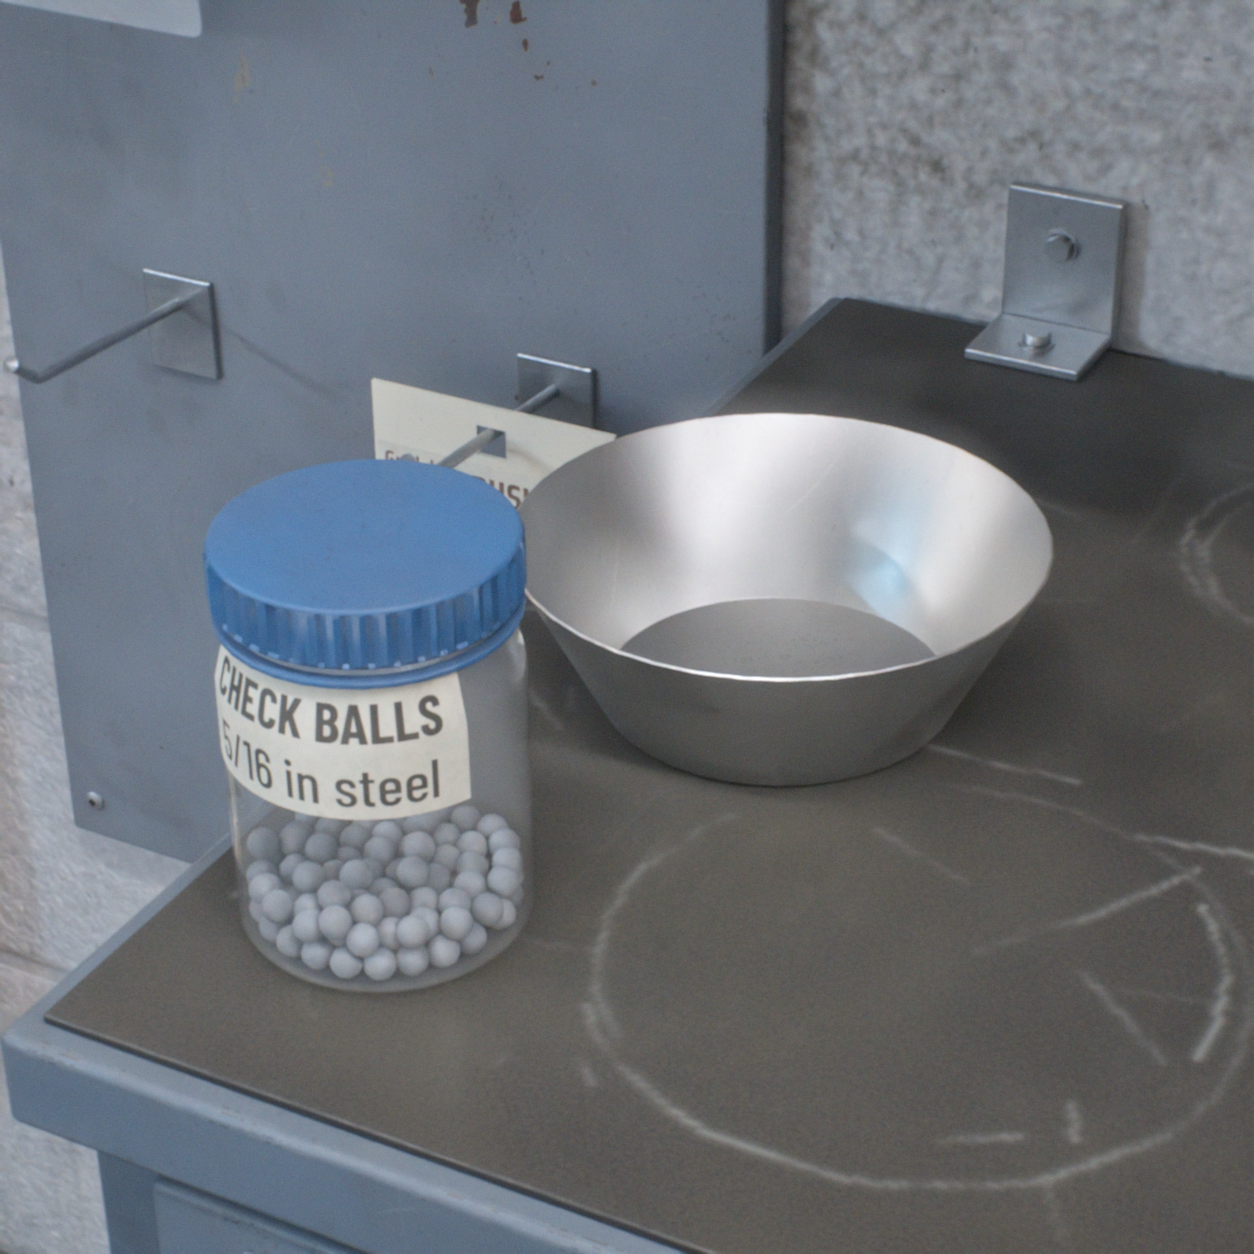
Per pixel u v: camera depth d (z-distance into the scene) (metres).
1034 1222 0.637
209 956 0.721
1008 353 0.991
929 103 1.006
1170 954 0.717
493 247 1.102
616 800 0.776
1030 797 0.775
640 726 0.778
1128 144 0.978
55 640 1.315
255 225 1.151
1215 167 0.967
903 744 0.778
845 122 1.024
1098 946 0.720
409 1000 0.705
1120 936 0.723
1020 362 0.987
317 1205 0.673
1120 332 1.011
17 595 1.335
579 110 1.056
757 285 1.054
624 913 0.734
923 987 0.707
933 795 0.776
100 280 1.203
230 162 1.143
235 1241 0.700
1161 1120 0.665
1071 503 0.910
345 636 0.654
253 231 1.153
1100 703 0.813
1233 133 0.959
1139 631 0.845
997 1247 0.631
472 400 1.140
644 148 1.050
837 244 1.048
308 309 1.158
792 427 0.856
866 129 1.022
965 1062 0.683
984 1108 0.669
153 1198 0.742
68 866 1.406
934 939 0.723
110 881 1.396
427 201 1.106
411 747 0.669
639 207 1.063
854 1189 0.647
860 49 1.009
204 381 1.201
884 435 0.850
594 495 0.838
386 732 0.666
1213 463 0.931
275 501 0.693
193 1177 0.690
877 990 0.706
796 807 0.772
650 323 1.084
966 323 1.021
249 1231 0.696
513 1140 0.662
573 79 1.051
